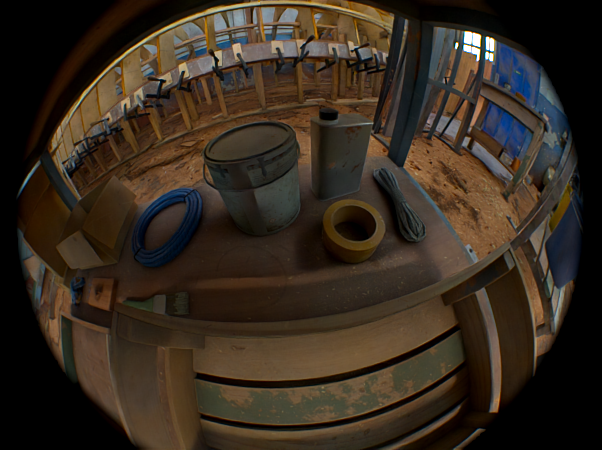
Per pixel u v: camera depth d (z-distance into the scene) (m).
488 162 1.009
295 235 0.321
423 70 0.245
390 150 0.475
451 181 0.780
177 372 0.120
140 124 3.196
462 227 0.557
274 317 0.226
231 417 0.106
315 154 0.311
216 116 1.665
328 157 0.292
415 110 0.337
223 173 0.214
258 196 0.248
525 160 0.393
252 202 0.256
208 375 0.157
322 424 0.109
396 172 0.440
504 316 0.079
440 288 0.093
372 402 0.119
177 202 0.406
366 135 0.280
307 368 0.166
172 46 0.717
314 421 0.108
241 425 0.102
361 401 0.124
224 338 0.192
